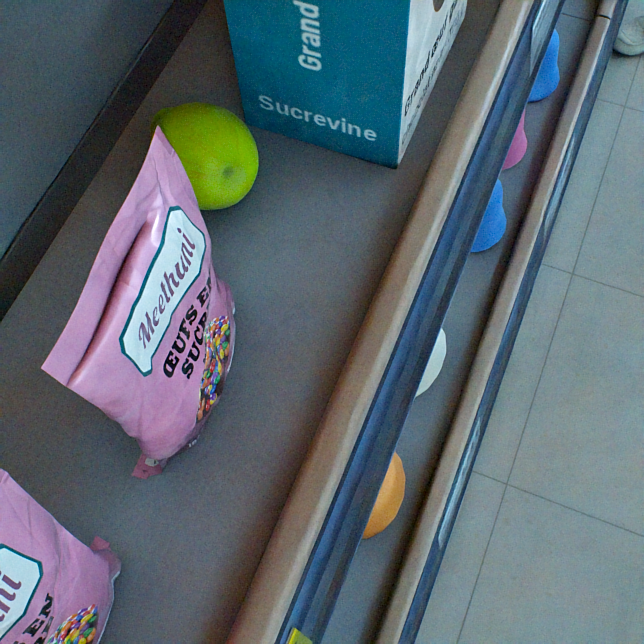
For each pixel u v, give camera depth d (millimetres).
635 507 1809
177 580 446
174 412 408
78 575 388
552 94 1107
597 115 2304
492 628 1705
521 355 1981
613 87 2348
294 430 482
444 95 594
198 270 398
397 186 559
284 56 507
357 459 496
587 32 1155
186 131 499
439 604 1729
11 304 582
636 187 2191
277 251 538
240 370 501
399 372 541
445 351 883
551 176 1029
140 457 478
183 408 414
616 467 1850
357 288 524
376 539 847
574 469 1851
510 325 996
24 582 328
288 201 556
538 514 1808
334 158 571
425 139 576
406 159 569
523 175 1048
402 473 818
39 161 557
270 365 502
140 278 357
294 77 520
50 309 524
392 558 838
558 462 1859
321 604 509
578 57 1135
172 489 469
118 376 352
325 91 520
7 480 318
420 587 853
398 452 888
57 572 353
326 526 469
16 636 336
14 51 495
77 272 535
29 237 575
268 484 468
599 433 1887
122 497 467
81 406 493
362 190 558
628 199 2174
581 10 1175
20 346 512
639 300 2039
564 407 1918
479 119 567
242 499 465
